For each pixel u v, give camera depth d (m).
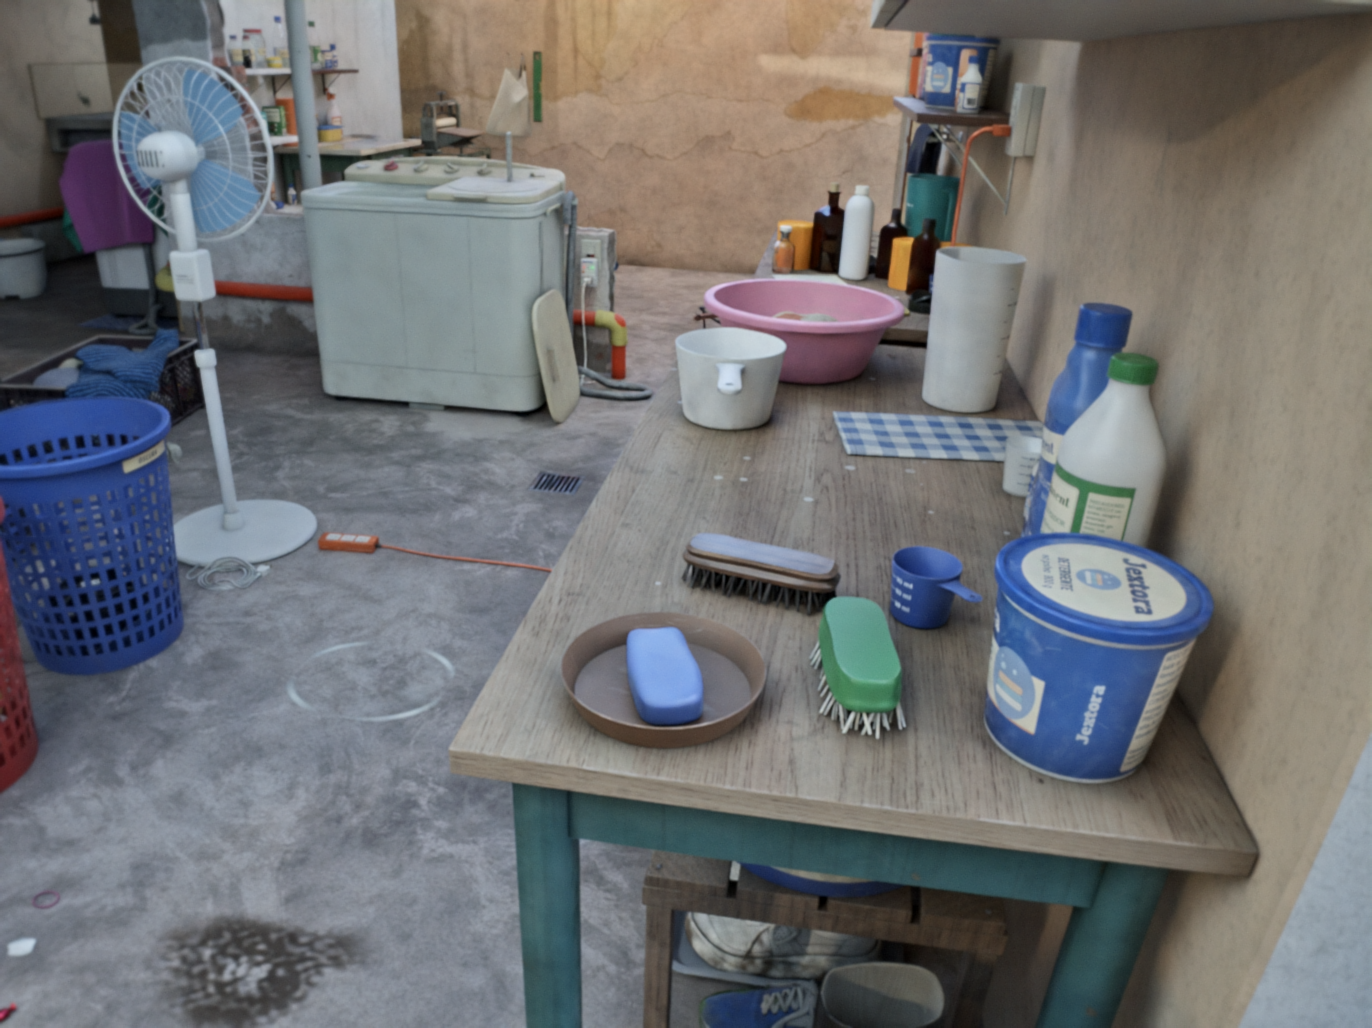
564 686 0.768
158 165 2.097
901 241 2.059
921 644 0.843
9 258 4.829
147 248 4.353
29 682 1.976
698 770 0.683
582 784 0.688
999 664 0.699
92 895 1.485
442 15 5.704
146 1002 1.319
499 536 2.673
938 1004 0.975
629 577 0.932
